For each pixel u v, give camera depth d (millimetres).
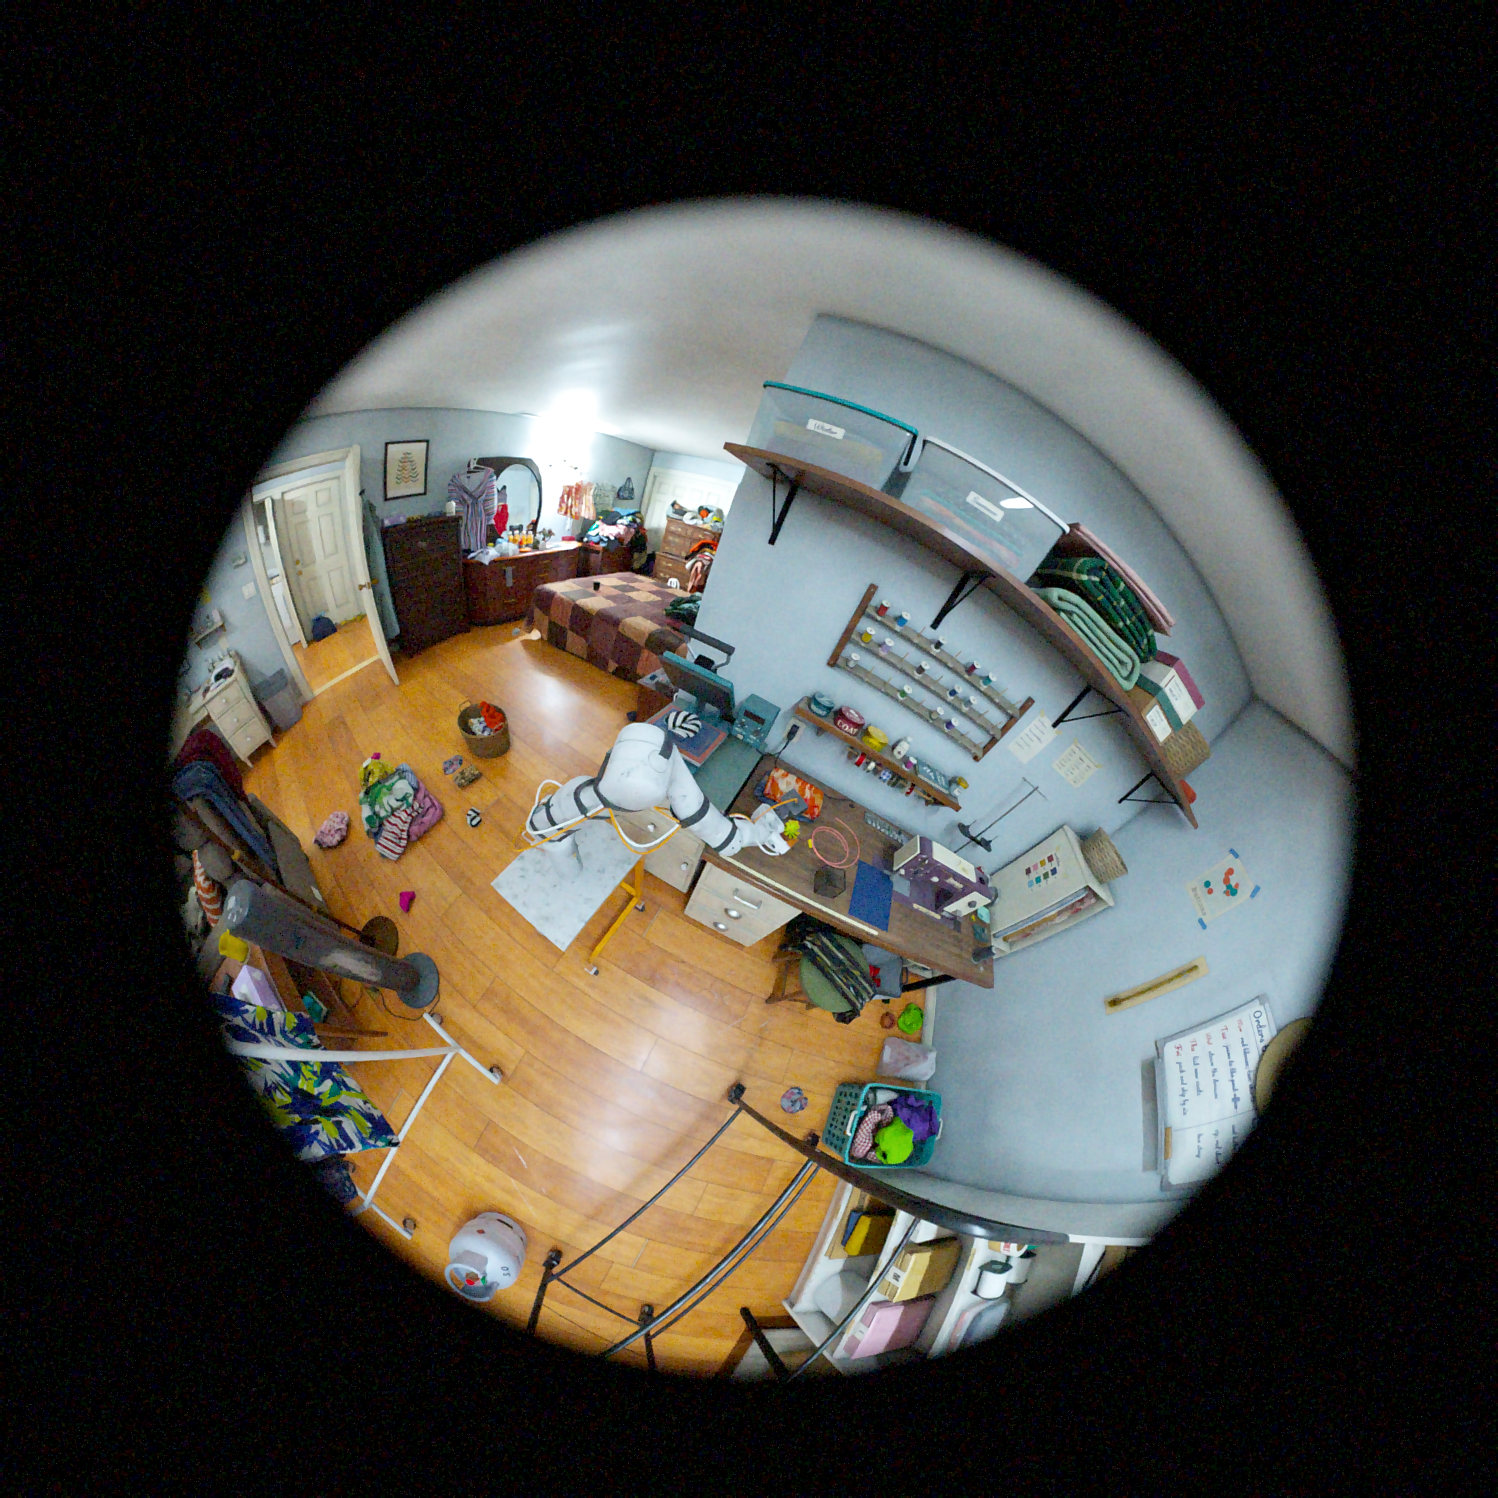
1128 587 326
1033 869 1087
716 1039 1123
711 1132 811
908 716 1063
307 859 536
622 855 925
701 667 855
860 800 1389
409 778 1092
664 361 591
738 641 1112
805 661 1077
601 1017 1011
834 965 1072
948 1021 1299
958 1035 1170
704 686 891
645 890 1492
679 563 3742
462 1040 655
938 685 922
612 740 2068
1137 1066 306
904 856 1016
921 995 1583
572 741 1921
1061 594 432
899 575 774
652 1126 759
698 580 3428
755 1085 1018
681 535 3452
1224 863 321
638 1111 788
